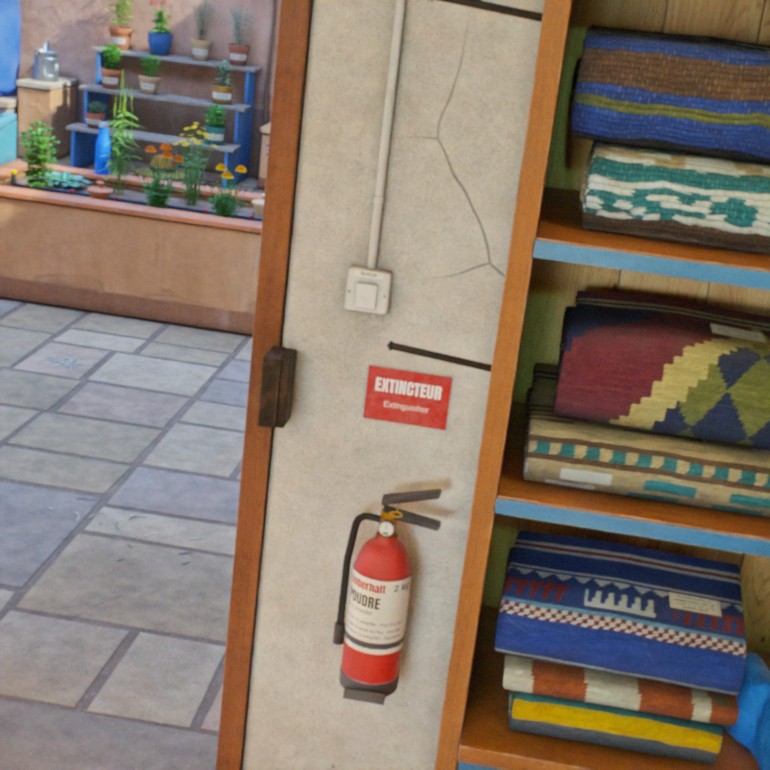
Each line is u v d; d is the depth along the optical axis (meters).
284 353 2.357
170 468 4.512
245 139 9.559
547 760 2.017
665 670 2.020
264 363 2.332
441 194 2.277
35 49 9.766
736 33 2.120
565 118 2.193
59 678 3.213
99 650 3.353
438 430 2.405
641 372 1.916
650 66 1.779
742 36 2.120
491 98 2.219
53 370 5.307
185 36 9.593
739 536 1.896
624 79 1.783
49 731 3.005
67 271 6.083
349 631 2.420
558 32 1.730
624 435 1.968
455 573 2.483
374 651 2.403
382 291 2.310
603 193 1.839
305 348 2.392
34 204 6.009
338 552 2.503
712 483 1.929
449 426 2.400
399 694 2.574
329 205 2.309
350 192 2.297
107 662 3.312
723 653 2.011
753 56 1.786
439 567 2.484
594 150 1.929
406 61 2.220
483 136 2.239
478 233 2.288
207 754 2.990
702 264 1.789
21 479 4.281
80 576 3.711
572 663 2.053
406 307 2.344
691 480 1.932
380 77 2.233
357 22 2.212
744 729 2.115
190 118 9.764
